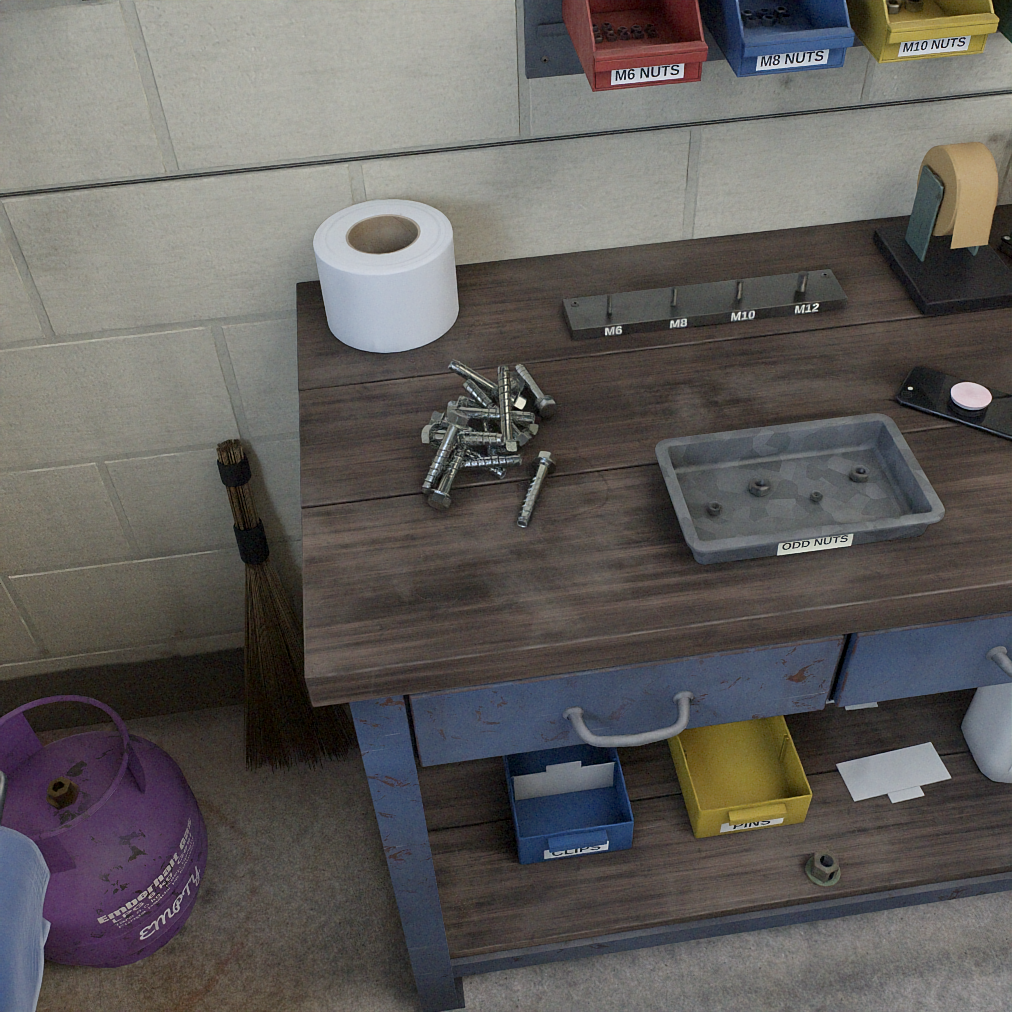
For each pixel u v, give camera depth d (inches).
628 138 51.51
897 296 51.63
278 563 68.22
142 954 65.10
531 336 50.51
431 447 45.61
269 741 71.81
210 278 53.53
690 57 40.96
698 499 42.86
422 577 40.77
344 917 66.73
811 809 63.65
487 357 49.56
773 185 54.30
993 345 48.91
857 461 44.00
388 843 48.69
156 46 45.65
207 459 61.50
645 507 42.83
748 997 62.69
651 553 41.19
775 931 65.24
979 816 62.99
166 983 64.38
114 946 60.76
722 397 47.13
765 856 61.77
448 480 42.90
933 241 53.39
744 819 60.65
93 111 47.15
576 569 40.78
